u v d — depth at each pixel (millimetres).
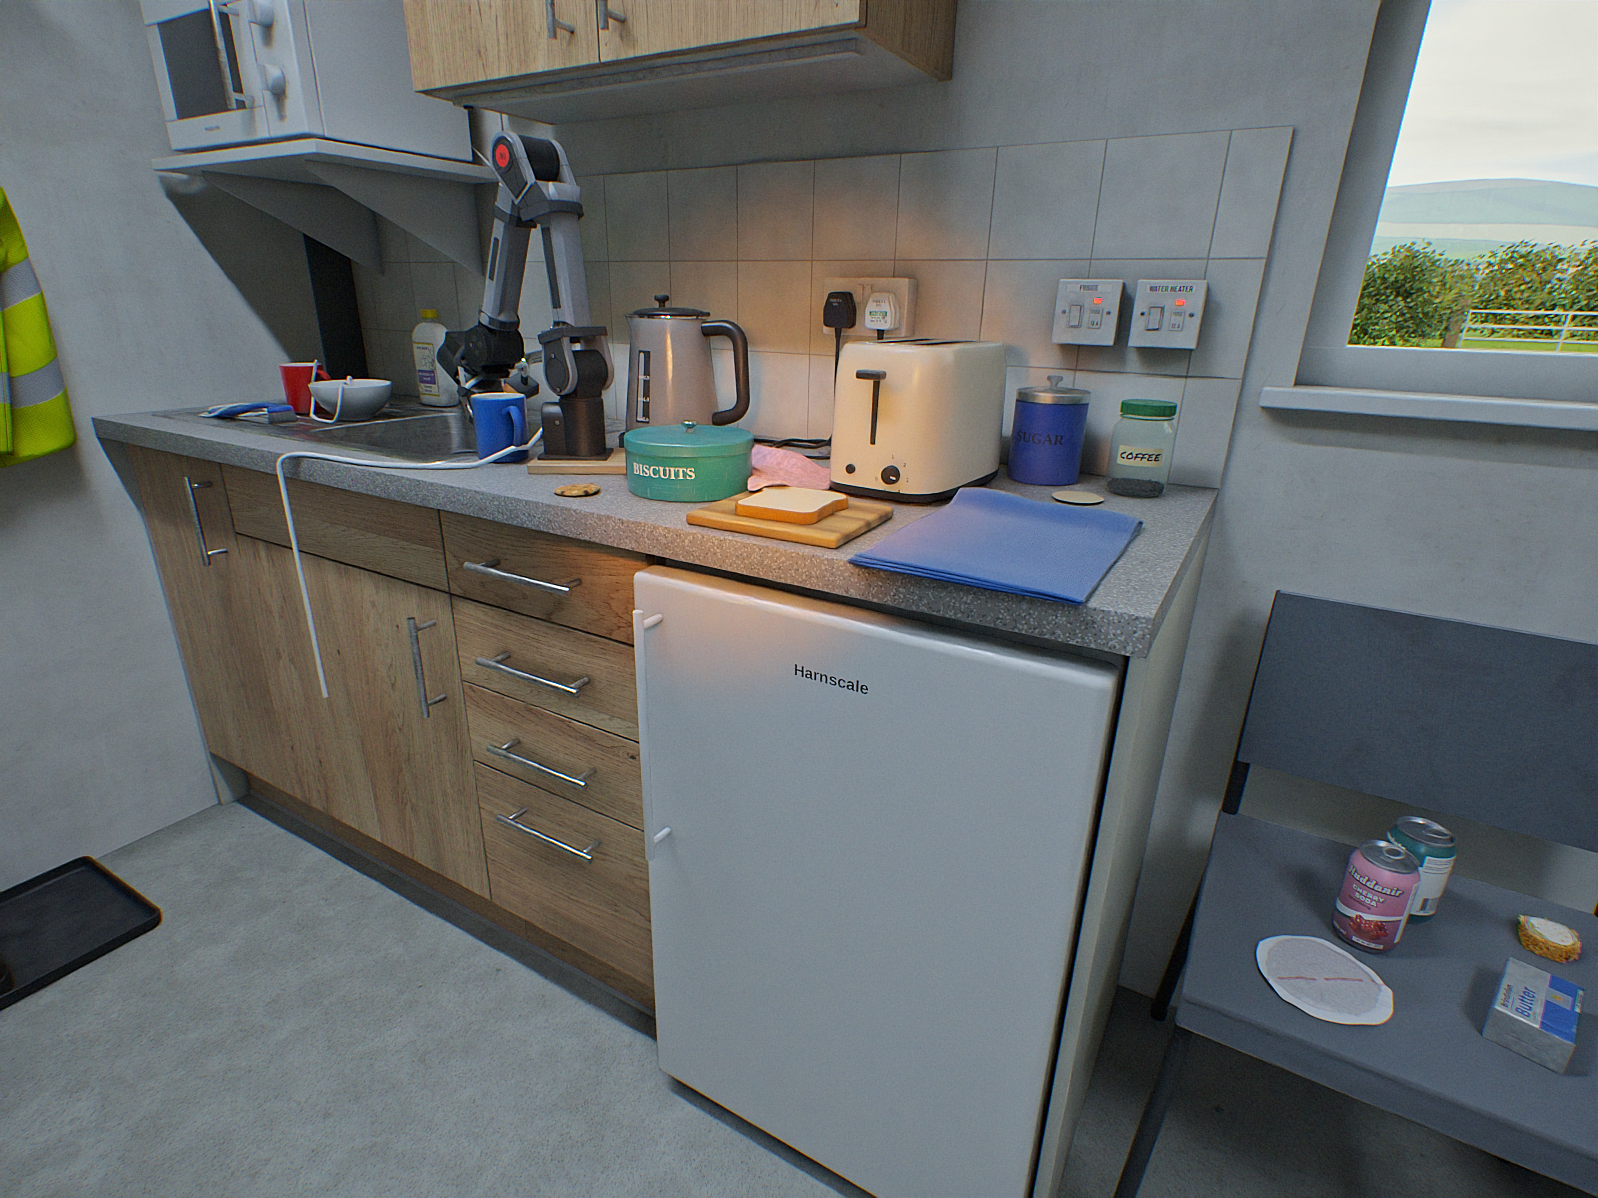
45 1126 1206
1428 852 940
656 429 1110
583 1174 1154
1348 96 977
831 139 1308
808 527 881
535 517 1037
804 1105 1106
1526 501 1003
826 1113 1088
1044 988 851
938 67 1146
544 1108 1246
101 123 1540
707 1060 1189
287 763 1706
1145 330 1123
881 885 923
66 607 1638
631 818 1179
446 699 1332
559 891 1328
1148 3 1049
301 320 1914
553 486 1107
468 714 1312
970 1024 916
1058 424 1132
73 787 1708
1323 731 1086
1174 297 1094
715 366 1534
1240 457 1146
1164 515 1015
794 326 1427
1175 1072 927
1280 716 1110
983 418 1094
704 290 1498
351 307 2003
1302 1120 1249
